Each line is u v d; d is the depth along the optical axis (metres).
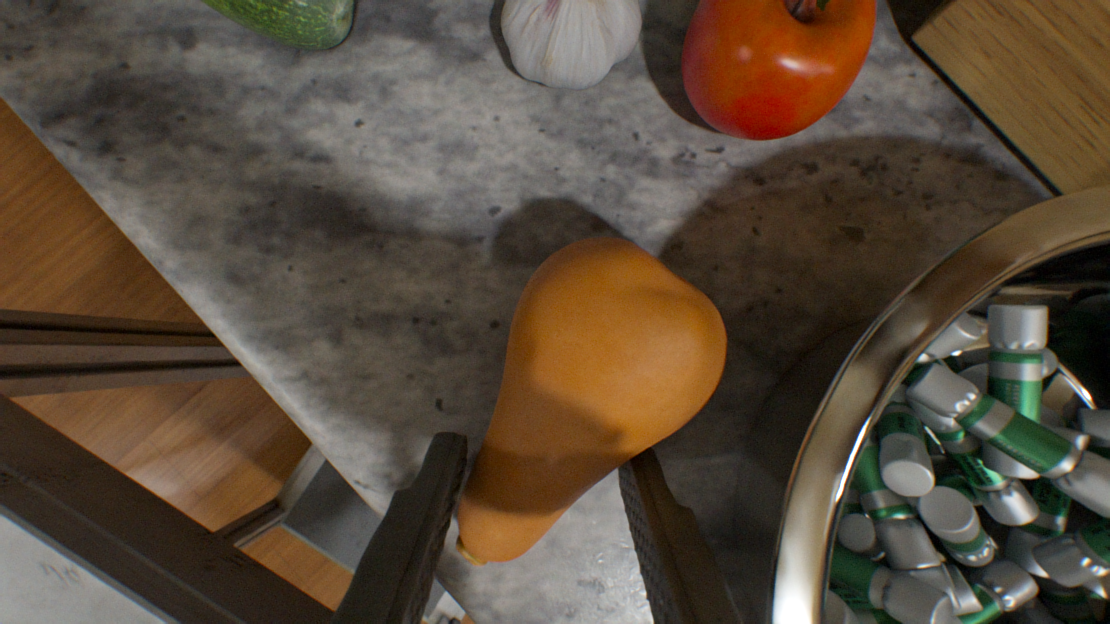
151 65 0.182
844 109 0.192
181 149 0.180
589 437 0.125
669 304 0.119
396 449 0.175
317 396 0.175
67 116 0.179
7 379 0.265
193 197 0.179
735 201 0.187
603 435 0.124
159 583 0.178
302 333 0.177
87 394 1.044
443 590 0.806
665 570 0.108
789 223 0.188
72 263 1.063
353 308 0.178
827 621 0.133
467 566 0.173
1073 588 0.167
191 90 0.182
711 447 0.180
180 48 0.183
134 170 0.178
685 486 0.179
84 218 1.071
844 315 0.186
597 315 0.116
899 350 0.104
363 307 0.178
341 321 0.178
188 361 0.404
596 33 0.153
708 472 0.179
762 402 0.182
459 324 0.179
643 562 0.124
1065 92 0.165
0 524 0.168
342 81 0.184
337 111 0.183
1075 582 0.148
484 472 0.144
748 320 0.184
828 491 0.102
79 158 0.178
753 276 0.185
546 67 0.161
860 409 0.103
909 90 0.194
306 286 0.178
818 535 0.101
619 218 0.185
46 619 0.166
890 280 0.188
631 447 0.129
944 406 0.140
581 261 0.126
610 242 0.133
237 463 1.047
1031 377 0.137
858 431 0.103
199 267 0.177
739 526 0.169
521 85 0.187
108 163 0.178
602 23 0.152
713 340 0.124
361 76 0.185
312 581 1.035
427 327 0.179
